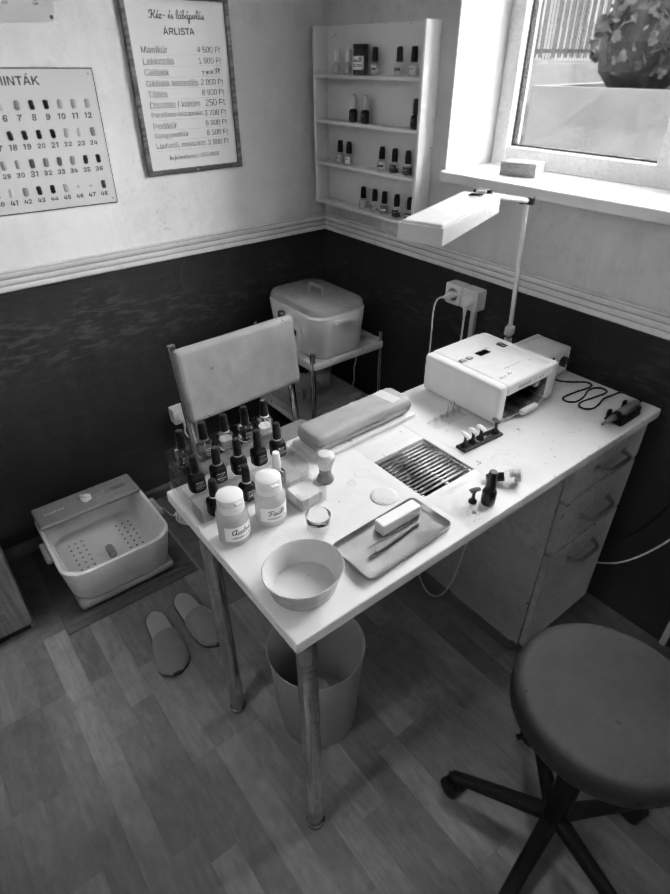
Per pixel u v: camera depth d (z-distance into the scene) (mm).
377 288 2118
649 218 1266
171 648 1661
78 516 1935
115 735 1500
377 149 1860
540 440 1285
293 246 2181
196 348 1530
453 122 1624
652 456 1493
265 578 893
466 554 1685
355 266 2173
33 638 1751
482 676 1638
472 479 1168
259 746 1475
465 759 1445
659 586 1617
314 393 1968
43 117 1509
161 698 1586
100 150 1626
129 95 1615
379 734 1499
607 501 1510
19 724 1526
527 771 1421
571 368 1591
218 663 1676
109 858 1270
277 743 1481
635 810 1304
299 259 2225
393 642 1734
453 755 1454
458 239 1741
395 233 1943
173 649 1660
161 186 1781
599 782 877
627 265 1369
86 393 1932
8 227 1577
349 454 1243
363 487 1148
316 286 1991
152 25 1569
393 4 1626
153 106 1660
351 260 2179
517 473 1134
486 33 1555
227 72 1744
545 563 1445
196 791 1385
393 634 1758
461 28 1497
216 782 1402
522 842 1293
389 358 2209
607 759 898
